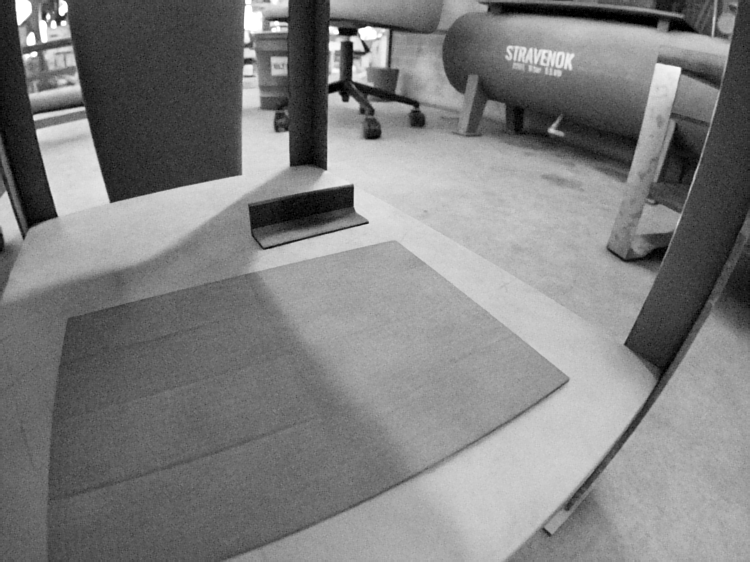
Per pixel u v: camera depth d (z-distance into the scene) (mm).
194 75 579
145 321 250
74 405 180
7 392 180
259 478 162
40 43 1342
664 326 228
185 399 196
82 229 379
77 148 1458
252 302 278
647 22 1093
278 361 229
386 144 1451
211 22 545
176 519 138
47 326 238
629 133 1215
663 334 230
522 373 228
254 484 159
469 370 230
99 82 491
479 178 1140
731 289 658
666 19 941
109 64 486
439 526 149
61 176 1091
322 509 151
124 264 320
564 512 291
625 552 254
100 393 191
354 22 1502
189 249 349
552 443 187
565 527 283
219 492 153
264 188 497
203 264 327
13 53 293
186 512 142
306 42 502
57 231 374
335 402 205
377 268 328
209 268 321
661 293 226
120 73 504
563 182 1198
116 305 268
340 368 227
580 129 1767
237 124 677
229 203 449
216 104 629
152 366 214
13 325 233
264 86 2103
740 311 585
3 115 317
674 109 971
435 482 169
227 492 153
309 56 516
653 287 230
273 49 1960
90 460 154
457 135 1720
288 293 290
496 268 346
